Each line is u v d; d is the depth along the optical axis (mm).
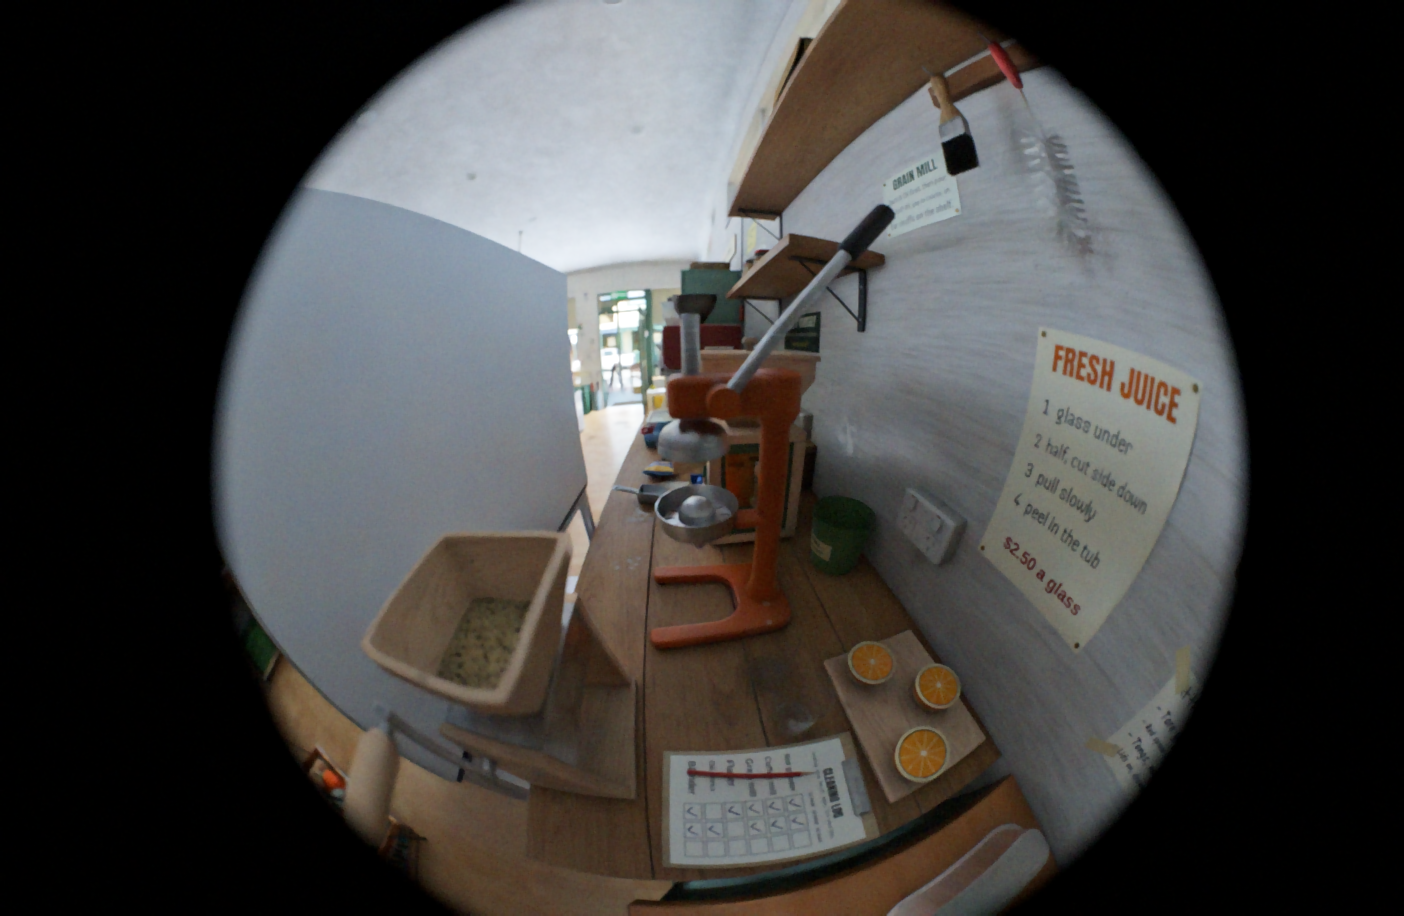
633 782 201
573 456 1028
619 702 300
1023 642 204
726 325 1143
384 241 119
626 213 2676
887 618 439
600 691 311
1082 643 119
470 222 1618
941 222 260
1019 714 166
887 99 172
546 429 804
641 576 550
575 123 857
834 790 194
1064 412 170
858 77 137
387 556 214
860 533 493
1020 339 210
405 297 209
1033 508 220
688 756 247
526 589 207
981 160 133
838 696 316
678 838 144
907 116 183
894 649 366
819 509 595
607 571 556
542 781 140
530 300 623
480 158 774
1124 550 94
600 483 2895
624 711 289
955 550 350
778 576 556
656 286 5304
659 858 118
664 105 880
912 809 143
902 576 476
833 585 526
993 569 277
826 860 154
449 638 147
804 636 424
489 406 506
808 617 460
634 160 1552
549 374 807
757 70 538
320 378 91
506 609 191
